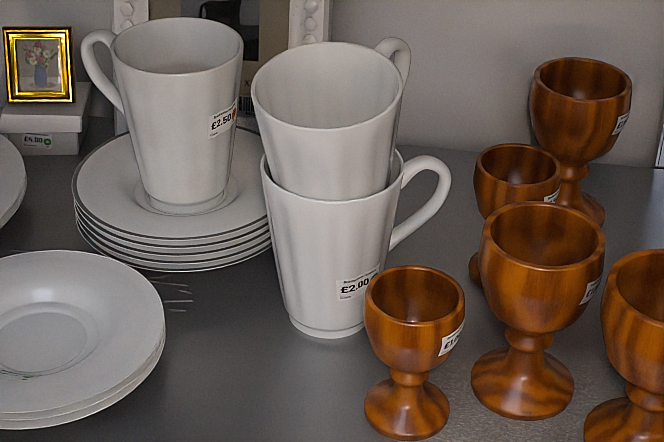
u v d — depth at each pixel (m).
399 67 0.630
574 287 0.553
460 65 0.809
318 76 0.620
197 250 0.675
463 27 0.793
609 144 0.708
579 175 0.732
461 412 0.609
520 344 0.596
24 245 0.723
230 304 0.679
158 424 0.597
